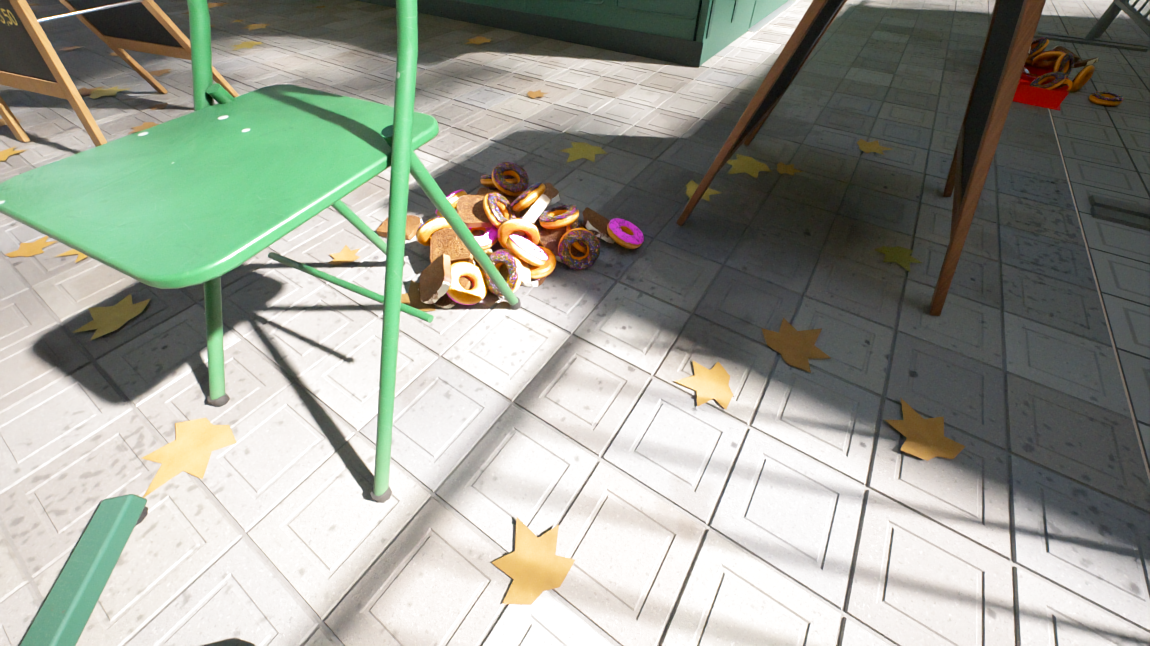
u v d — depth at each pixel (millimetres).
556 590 576
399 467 697
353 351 859
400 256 533
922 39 2373
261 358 846
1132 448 715
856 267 1035
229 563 598
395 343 571
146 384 804
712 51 2123
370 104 605
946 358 844
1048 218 1177
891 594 572
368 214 1193
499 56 2169
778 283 996
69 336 889
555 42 2339
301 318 920
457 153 1444
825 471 688
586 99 1773
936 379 810
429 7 2723
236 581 584
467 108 1709
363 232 904
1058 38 2341
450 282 875
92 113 1678
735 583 581
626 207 1216
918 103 1741
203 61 585
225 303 952
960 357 846
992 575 587
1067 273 1022
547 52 2217
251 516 641
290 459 703
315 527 631
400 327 903
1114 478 682
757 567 594
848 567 594
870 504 652
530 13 2355
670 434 733
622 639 539
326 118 572
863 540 618
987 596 570
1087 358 845
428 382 807
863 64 2078
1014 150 1457
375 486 638
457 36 2422
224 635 542
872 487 670
